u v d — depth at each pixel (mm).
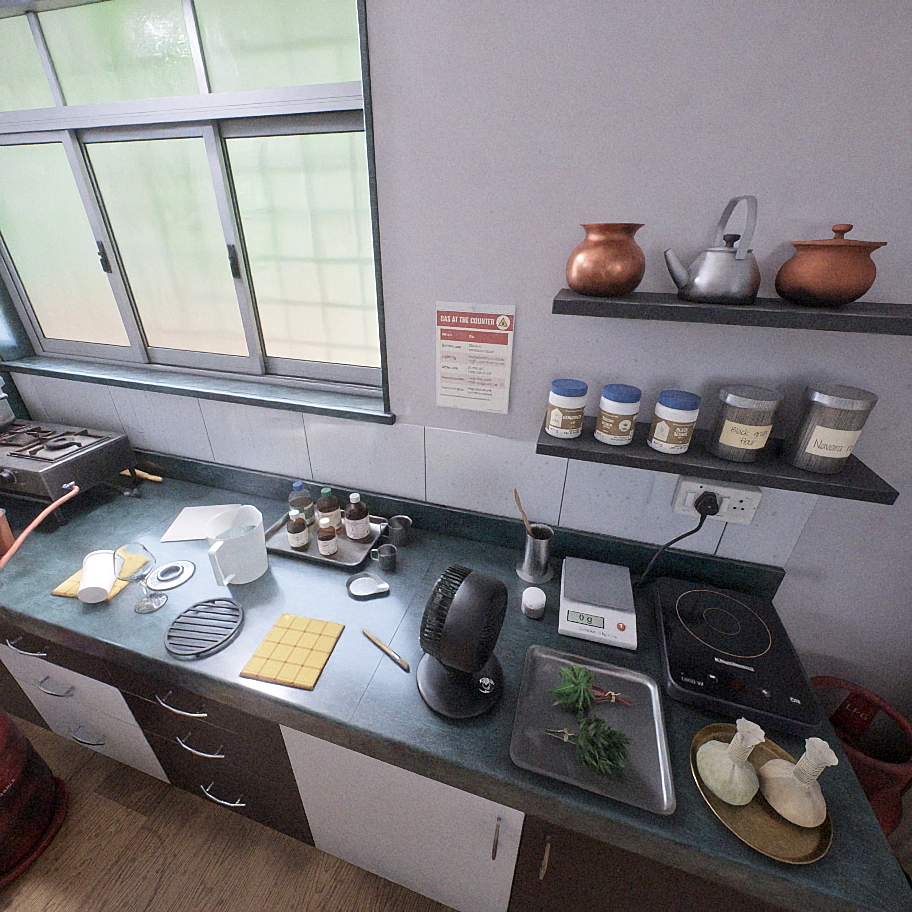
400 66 924
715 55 776
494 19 844
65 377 1653
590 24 807
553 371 1116
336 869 1278
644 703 927
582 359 1081
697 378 1021
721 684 908
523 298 1058
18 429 1619
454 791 903
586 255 831
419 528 1468
